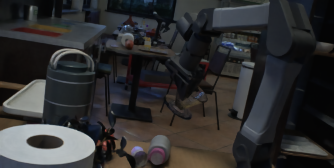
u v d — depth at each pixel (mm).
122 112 3734
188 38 1007
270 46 741
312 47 747
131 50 3358
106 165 918
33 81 1583
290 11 733
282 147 1669
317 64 1967
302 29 755
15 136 441
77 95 942
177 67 1014
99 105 3925
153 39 4542
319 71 1937
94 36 2151
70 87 929
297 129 2077
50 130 479
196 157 1073
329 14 1923
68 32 2043
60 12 3081
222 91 5916
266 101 773
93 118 3464
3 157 386
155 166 962
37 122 1230
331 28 1883
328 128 1777
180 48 7986
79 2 5048
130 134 3213
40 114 1203
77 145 446
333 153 1707
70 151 426
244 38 7577
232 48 7530
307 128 1971
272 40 737
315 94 1942
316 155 1672
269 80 767
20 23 2082
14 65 1693
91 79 968
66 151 424
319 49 1605
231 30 881
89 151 435
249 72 4227
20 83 1714
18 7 2295
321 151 1723
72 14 4608
